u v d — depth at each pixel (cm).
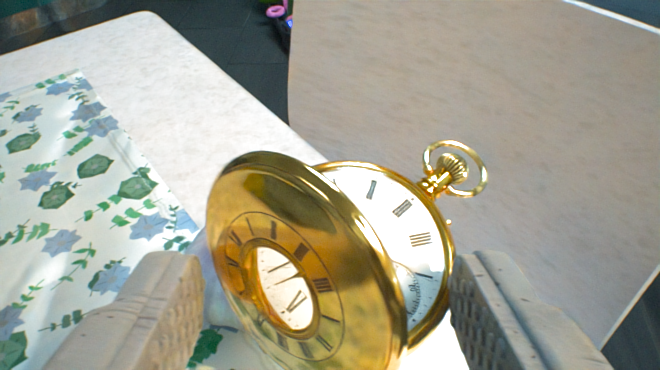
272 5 210.1
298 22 55.5
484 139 45.5
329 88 56.4
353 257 7.1
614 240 38.3
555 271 43.7
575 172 39.7
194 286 9.7
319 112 58.8
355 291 7.3
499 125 44.0
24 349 20.6
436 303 10.6
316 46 55.3
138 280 8.6
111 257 24.0
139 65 37.7
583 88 37.8
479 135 45.8
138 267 9.1
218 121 31.9
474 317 8.6
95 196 27.2
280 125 31.3
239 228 8.6
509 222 46.2
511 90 42.3
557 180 41.1
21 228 25.7
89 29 42.9
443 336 20.2
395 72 50.3
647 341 100.4
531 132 41.9
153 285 8.5
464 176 12.1
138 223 25.6
